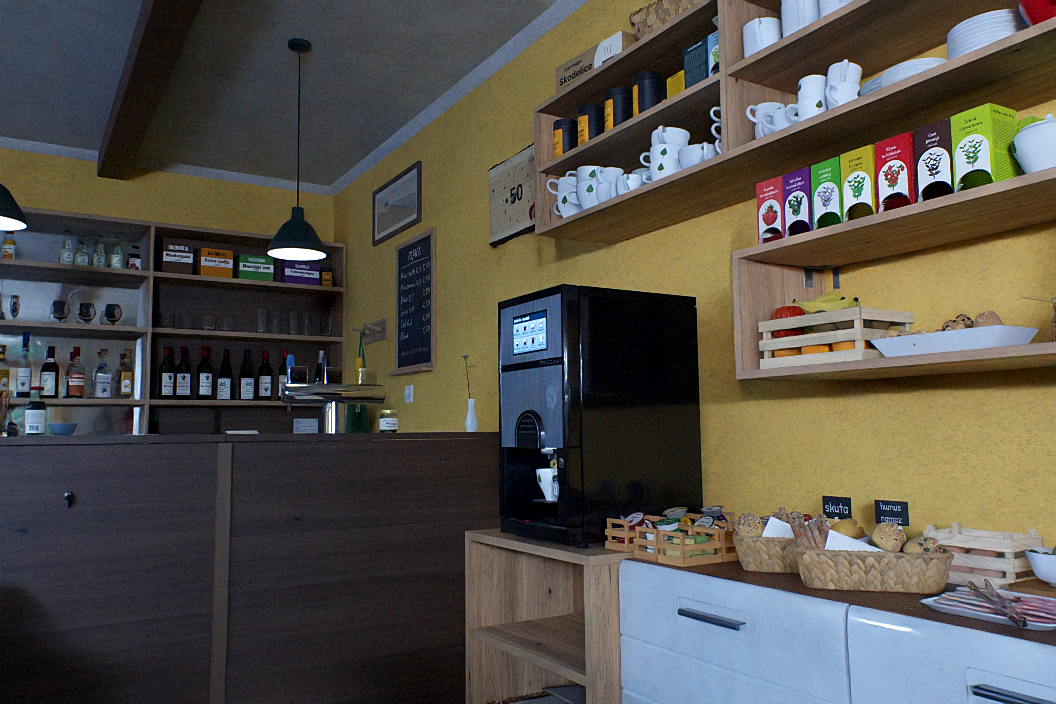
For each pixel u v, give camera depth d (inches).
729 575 65.00
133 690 99.94
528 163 125.27
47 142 174.59
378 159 181.45
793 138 69.86
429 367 153.73
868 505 74.60
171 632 102.55
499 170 132.87
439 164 155.49
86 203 179.47
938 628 48.59
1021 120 59.32
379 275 179.44
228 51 133.97
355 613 114.46
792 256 73.40
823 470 78.84
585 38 115.94
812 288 78.58
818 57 72.24
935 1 63.30
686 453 84.21
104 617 99.04
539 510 87.60
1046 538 61.92
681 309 85.60
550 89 123.21
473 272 141.90
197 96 151.44
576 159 97.94
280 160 186.44
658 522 75.30
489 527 126.22
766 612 59.17
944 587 57.47
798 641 56.71
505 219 130.81
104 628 98.95
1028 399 63.35
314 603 111.72
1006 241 65.25
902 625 50.40
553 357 79.41
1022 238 64.24
